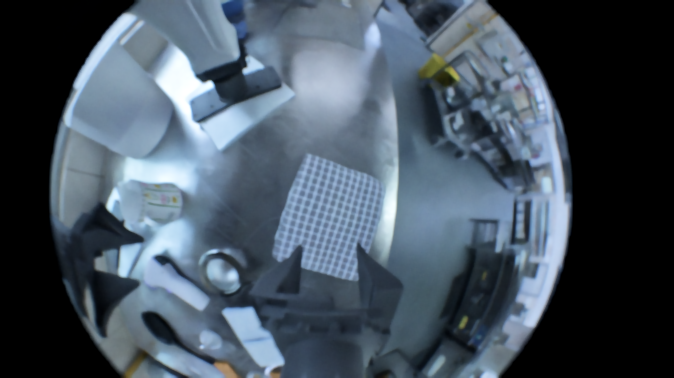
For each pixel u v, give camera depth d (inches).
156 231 9.44
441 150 56.45
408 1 76.08
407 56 59.68
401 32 63.62
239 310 9.95
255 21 11.95
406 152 52.31
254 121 10.84
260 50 11.81
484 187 64.29
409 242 50.38
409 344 49.30
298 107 12.01
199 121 9.96
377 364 45.97
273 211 11.26
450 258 54.58
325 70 12.69
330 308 3.31
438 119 58.09
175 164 10.12
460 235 56.49
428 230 52.28
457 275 55.71
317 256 9.16
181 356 8.03
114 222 3.39
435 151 55.53
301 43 12.58
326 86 12.56
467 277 57.94
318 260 9.19
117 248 7.23
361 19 14.84
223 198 10.72
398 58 57.70
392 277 3.99
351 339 2.93
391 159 13.07
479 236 60.94
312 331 3.10
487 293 35.90
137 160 9.25
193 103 9.65
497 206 69.31
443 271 53.50
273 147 11.51
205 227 10.35
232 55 5.09
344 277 8.96
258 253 10.89
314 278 11.41
